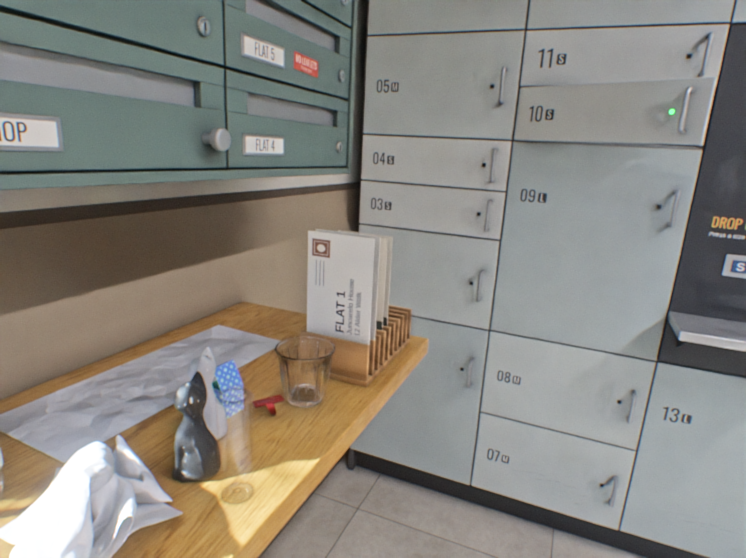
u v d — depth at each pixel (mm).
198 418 502
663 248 1183
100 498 423
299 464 547
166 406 648
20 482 492
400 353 866
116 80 453
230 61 575
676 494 1301
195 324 948
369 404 687
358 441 1680
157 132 493
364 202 1471
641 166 1163
